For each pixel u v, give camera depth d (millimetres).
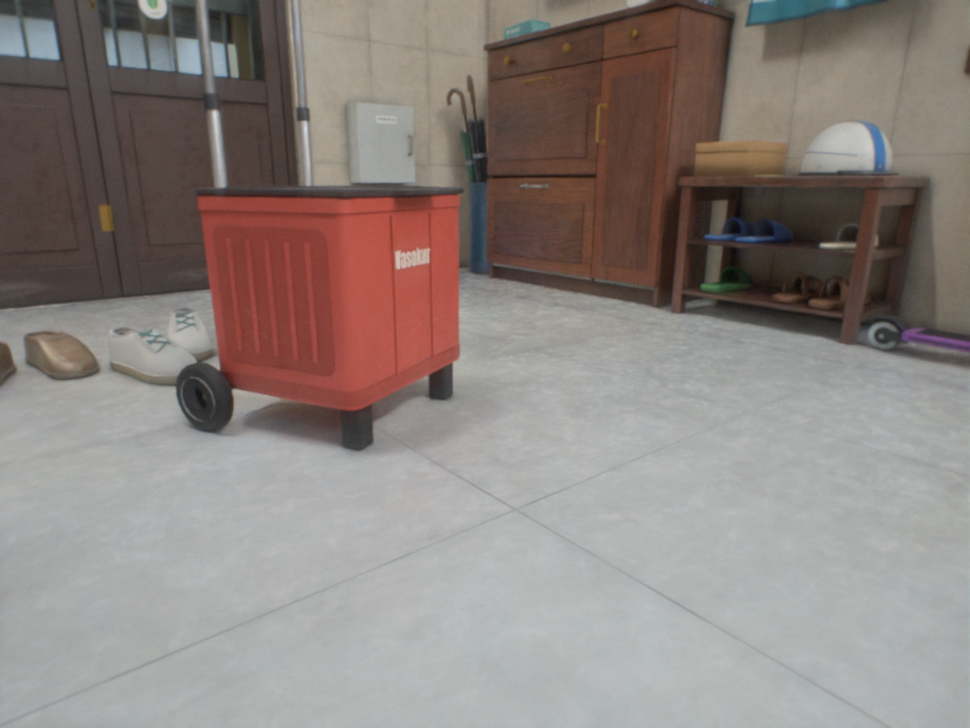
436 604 654
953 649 593
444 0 2856
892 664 574
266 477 934
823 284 1810
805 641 602
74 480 923
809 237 2045
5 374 1381
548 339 1760
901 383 1381
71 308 2172
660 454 1017
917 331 1582
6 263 2110
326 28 2553
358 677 557
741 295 1988
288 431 1106
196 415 1097
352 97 2686
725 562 728
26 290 2152
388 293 1017
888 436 1091
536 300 2343
